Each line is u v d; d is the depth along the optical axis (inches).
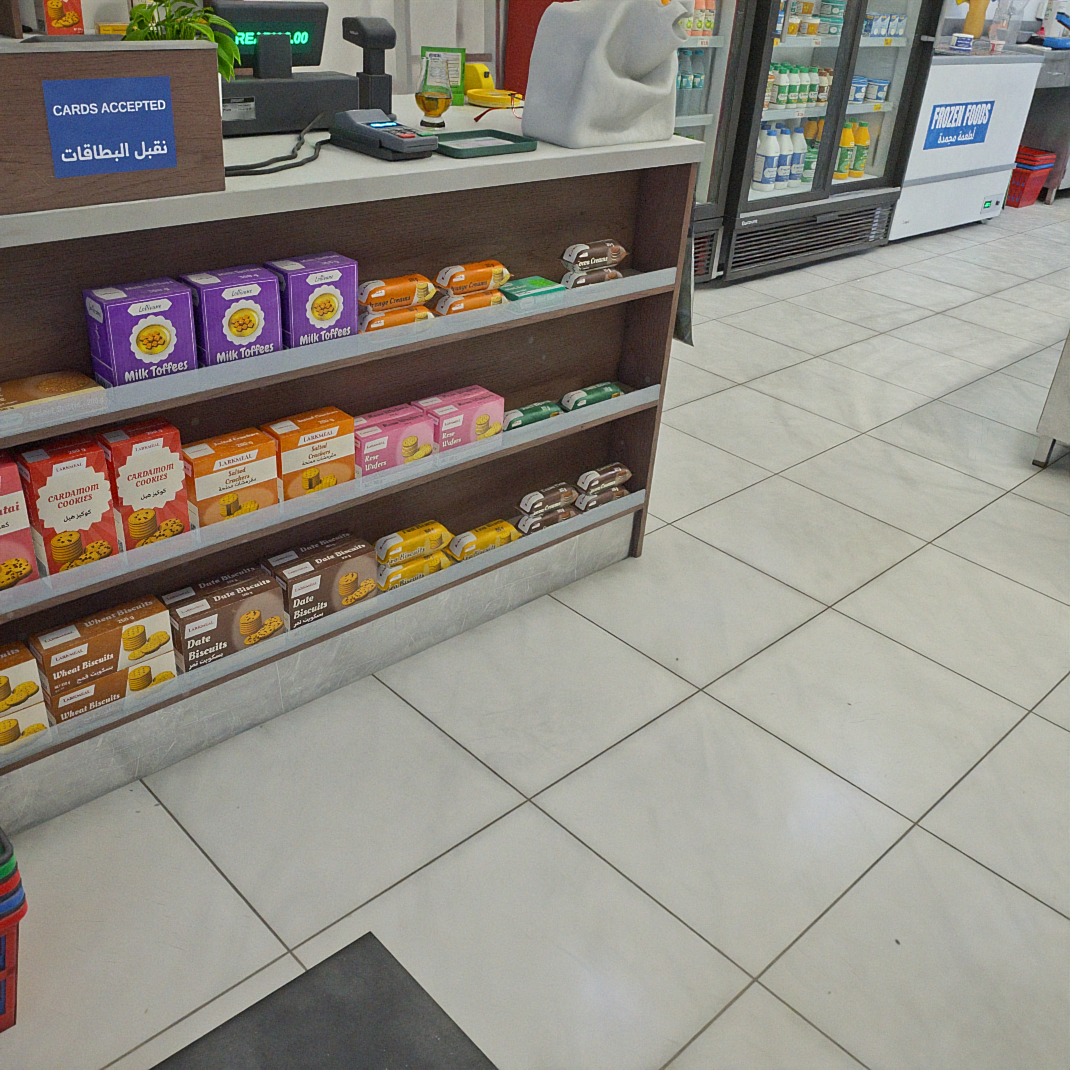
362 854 62.46
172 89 49.47
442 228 69.89
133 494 57.75
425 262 70.10
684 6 68.90
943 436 123.59
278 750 69.58
